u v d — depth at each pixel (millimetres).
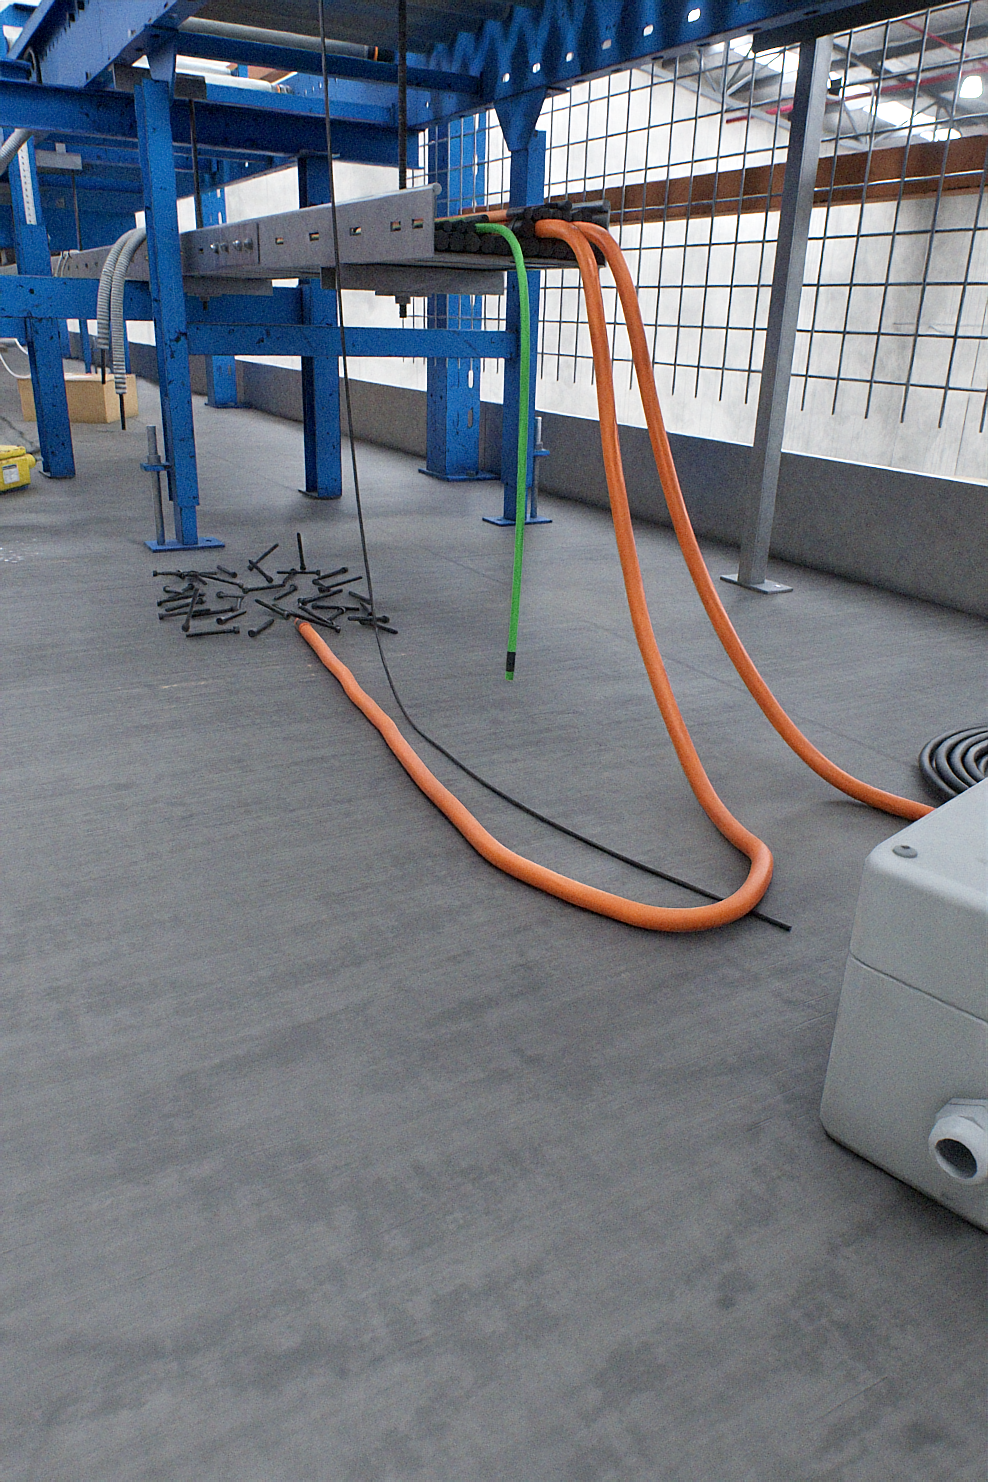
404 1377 333
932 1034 387
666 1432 320
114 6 1418
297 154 1697
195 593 1060
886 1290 369
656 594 1300
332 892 610
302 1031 492
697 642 1110
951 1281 373
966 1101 381
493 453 2184
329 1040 486
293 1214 392
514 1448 314
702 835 692
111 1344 341
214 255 1241
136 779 747
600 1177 414
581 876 637
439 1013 508
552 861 653
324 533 1592
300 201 1736
